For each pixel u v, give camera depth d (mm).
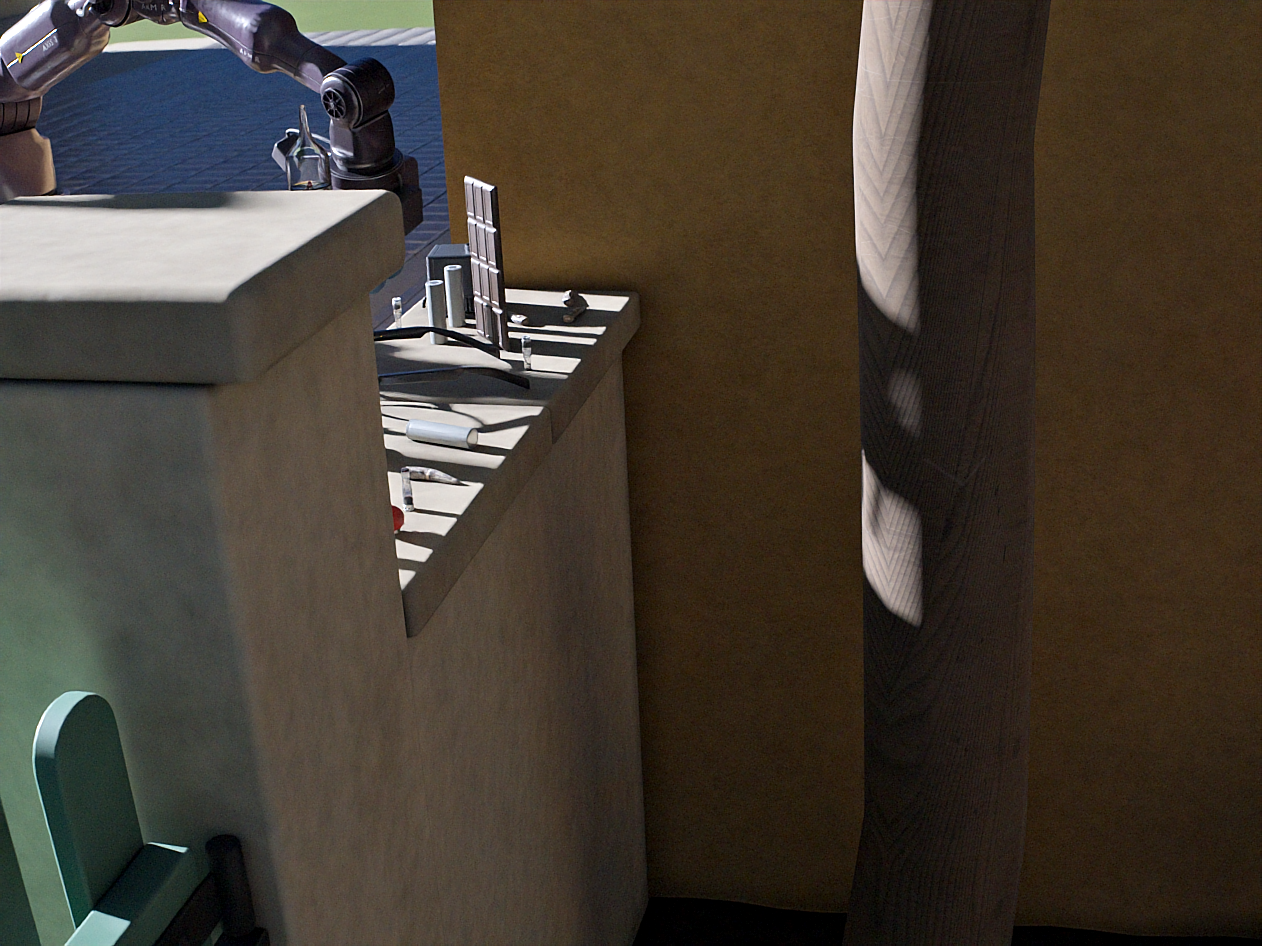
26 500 875
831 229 1737
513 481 1358
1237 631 1809
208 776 923
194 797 932
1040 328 1726
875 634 1381
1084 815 1949
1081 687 1882
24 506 877
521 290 1827
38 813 969
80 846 841
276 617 919
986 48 1065
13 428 858
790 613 1930
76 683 919
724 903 2112
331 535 994
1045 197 1670
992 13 1051
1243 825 1905
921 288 1169
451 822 1309
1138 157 1631
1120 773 1915
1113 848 1958
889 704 1397
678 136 1734
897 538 1300
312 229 909
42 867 988
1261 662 1817
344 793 1029
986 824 1443
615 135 1749
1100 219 1665
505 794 1459
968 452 1234
